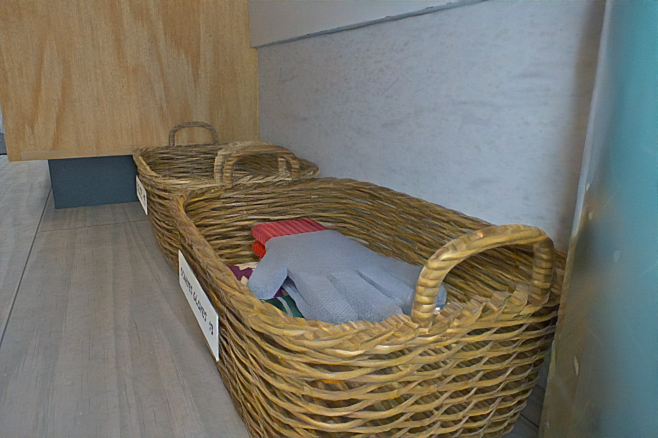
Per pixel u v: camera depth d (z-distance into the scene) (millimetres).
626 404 93
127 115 895
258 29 806
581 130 317
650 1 87
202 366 399
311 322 210
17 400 352
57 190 890
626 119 94
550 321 270
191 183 520
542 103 341
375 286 328
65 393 362
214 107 965
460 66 411
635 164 91
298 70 721
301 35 655
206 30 921
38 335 445
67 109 847
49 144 848
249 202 501
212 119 970
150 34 878
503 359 259
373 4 488
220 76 955
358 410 227
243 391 284
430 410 252
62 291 541
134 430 324
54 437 316
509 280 342
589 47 304
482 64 388
